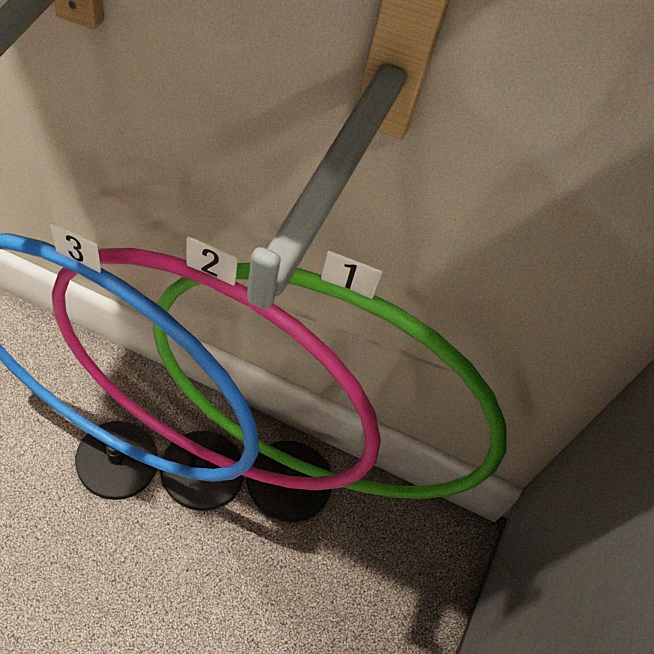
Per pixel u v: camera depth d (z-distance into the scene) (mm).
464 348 858
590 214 646
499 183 667
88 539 1093
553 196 650
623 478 663
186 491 1113
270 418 1180
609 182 615
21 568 1075
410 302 843
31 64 847
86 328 1263
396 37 588
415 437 1052
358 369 993
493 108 614
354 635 1024
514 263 728
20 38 824
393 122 649
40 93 878
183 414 1186
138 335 1191
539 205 664
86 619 1040
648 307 690
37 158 981
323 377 1049
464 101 622
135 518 1107
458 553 1075
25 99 900
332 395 1074
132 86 796
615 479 682
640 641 493
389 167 712
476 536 1086
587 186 627
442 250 760
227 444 1149
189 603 1048
